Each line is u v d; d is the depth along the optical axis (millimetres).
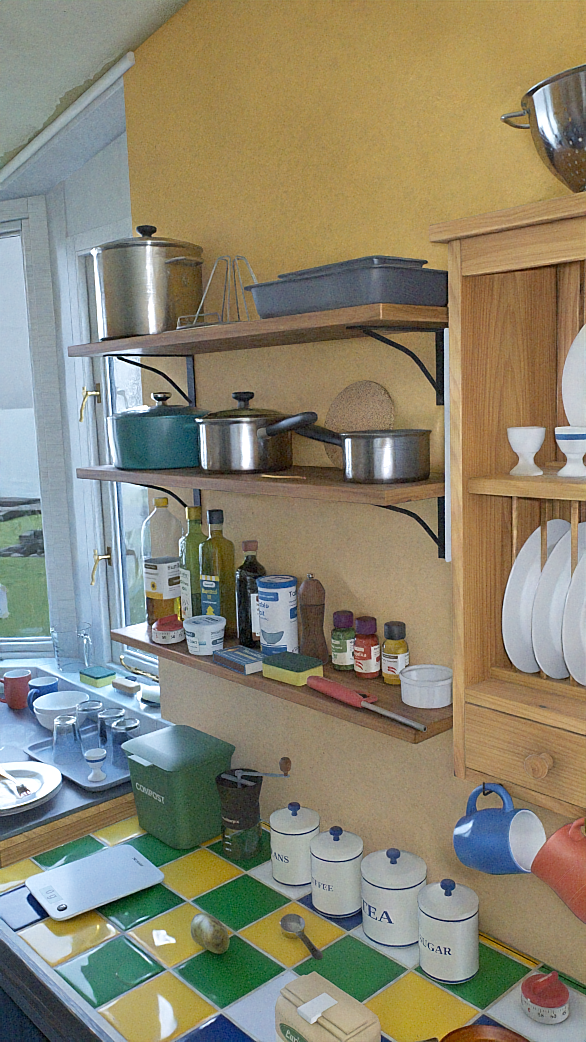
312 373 1628
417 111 1382
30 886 1636
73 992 1364
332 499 1279
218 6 1698
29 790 1907
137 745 1846
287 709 1801
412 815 1575
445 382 1130
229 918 1543
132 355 1790
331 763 1721
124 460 1721
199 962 1426
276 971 1397
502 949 1431
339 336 1480
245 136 1686
